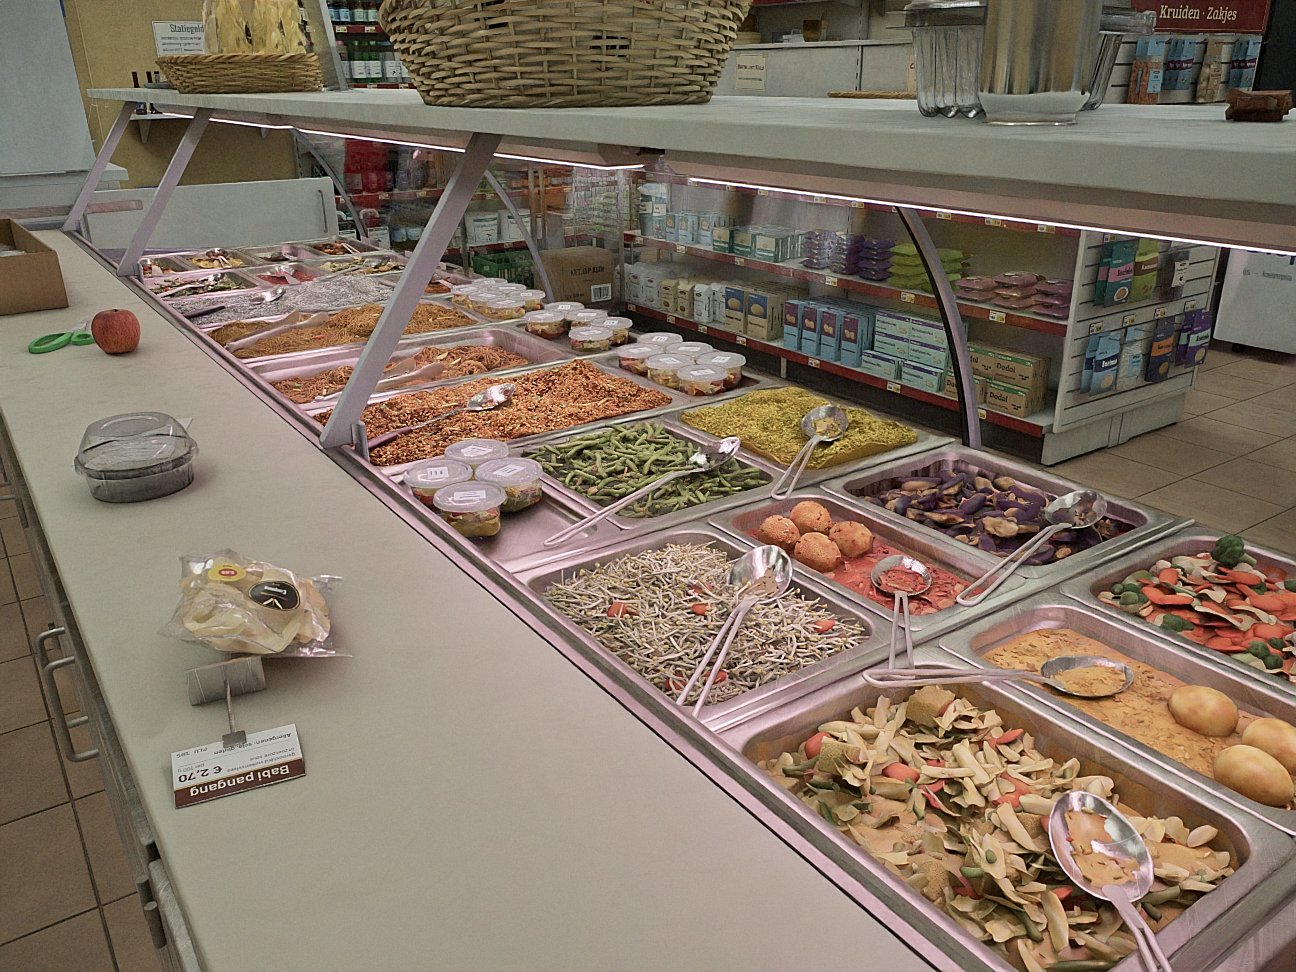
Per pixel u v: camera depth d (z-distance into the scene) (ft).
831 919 1.737
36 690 7.306
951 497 4.238
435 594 2.833
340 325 6.991
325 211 13.786
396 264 9.264
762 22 24.620
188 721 2.290
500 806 2.014
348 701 2.356
